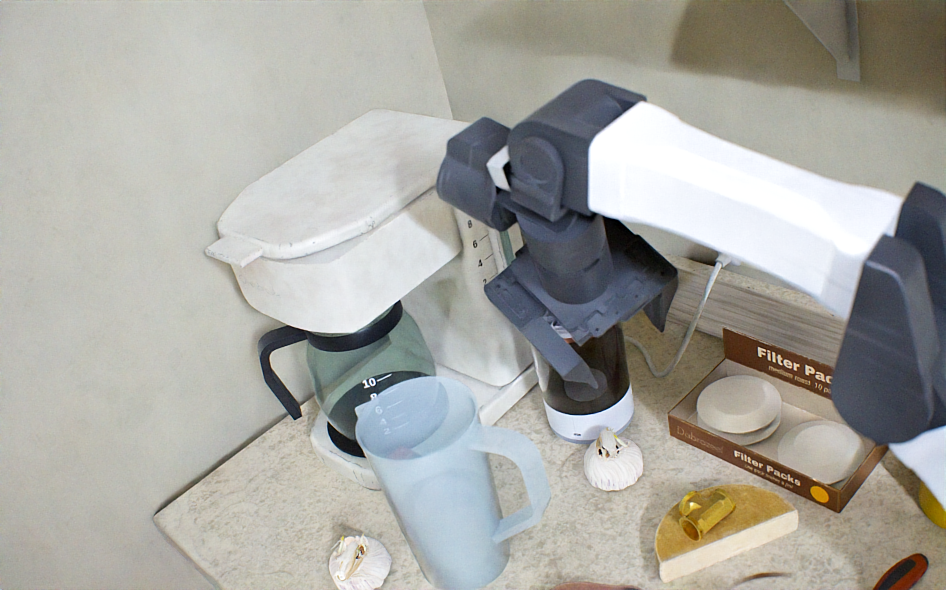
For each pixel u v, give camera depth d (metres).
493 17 1.108
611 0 0.965
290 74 1.078
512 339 1.027
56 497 1.002
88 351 0.990
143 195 0.989
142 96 0.956
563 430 0.991
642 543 0.863
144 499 1.089
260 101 1.060
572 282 0.689
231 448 1.163
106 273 0.982
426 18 1.195
